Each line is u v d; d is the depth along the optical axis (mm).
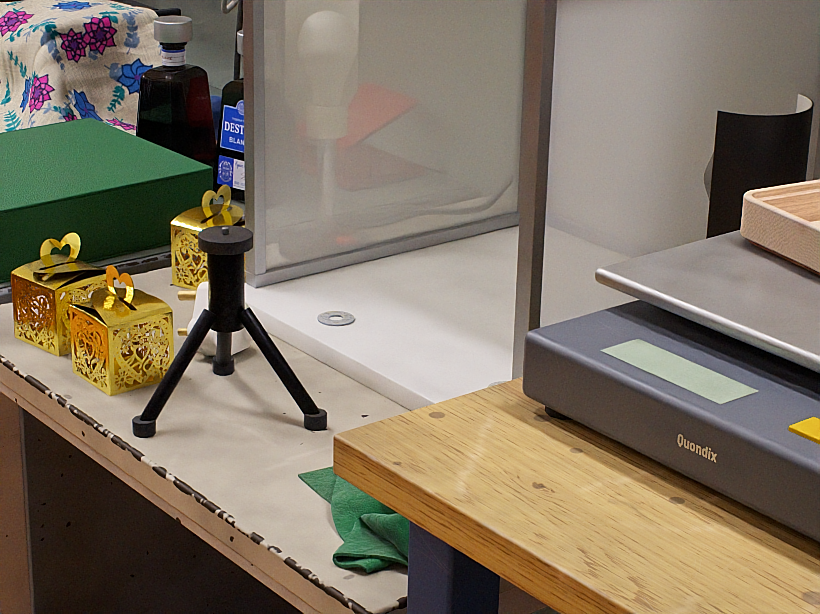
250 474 1287
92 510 1787
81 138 1845
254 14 1504
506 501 930
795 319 986
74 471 1759
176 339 1523
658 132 1336
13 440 1599
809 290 1030
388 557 1157
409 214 1690
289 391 1358
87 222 1682
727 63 1361
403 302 1568
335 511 1218
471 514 916
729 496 918
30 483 1731
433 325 1518
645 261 1071
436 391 1388
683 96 1341
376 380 1425
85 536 1791
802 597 845
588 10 1253
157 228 1737
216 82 2356
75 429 1389
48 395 1415
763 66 1389
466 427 1015
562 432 1012
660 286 1031
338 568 1162
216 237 1331
